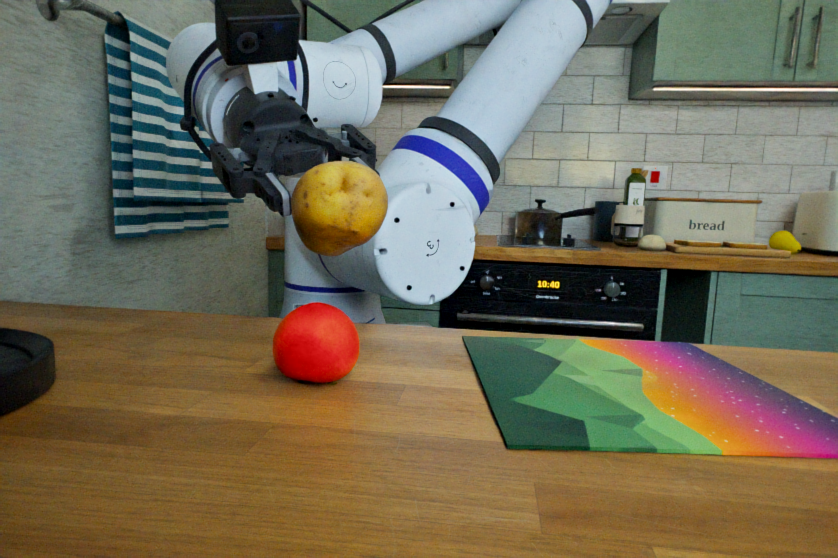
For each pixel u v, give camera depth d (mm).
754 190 2064
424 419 320
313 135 518
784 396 376
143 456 264
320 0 1859
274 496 233
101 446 273
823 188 2035
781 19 1703
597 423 316
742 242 1707
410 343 489
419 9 898
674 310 1849
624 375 409
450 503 232
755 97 1981
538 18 840
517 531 214
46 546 197
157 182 981
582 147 2117
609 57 2065
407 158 755
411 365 424
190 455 267
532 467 267
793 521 230
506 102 804
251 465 259
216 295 1405
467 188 756
